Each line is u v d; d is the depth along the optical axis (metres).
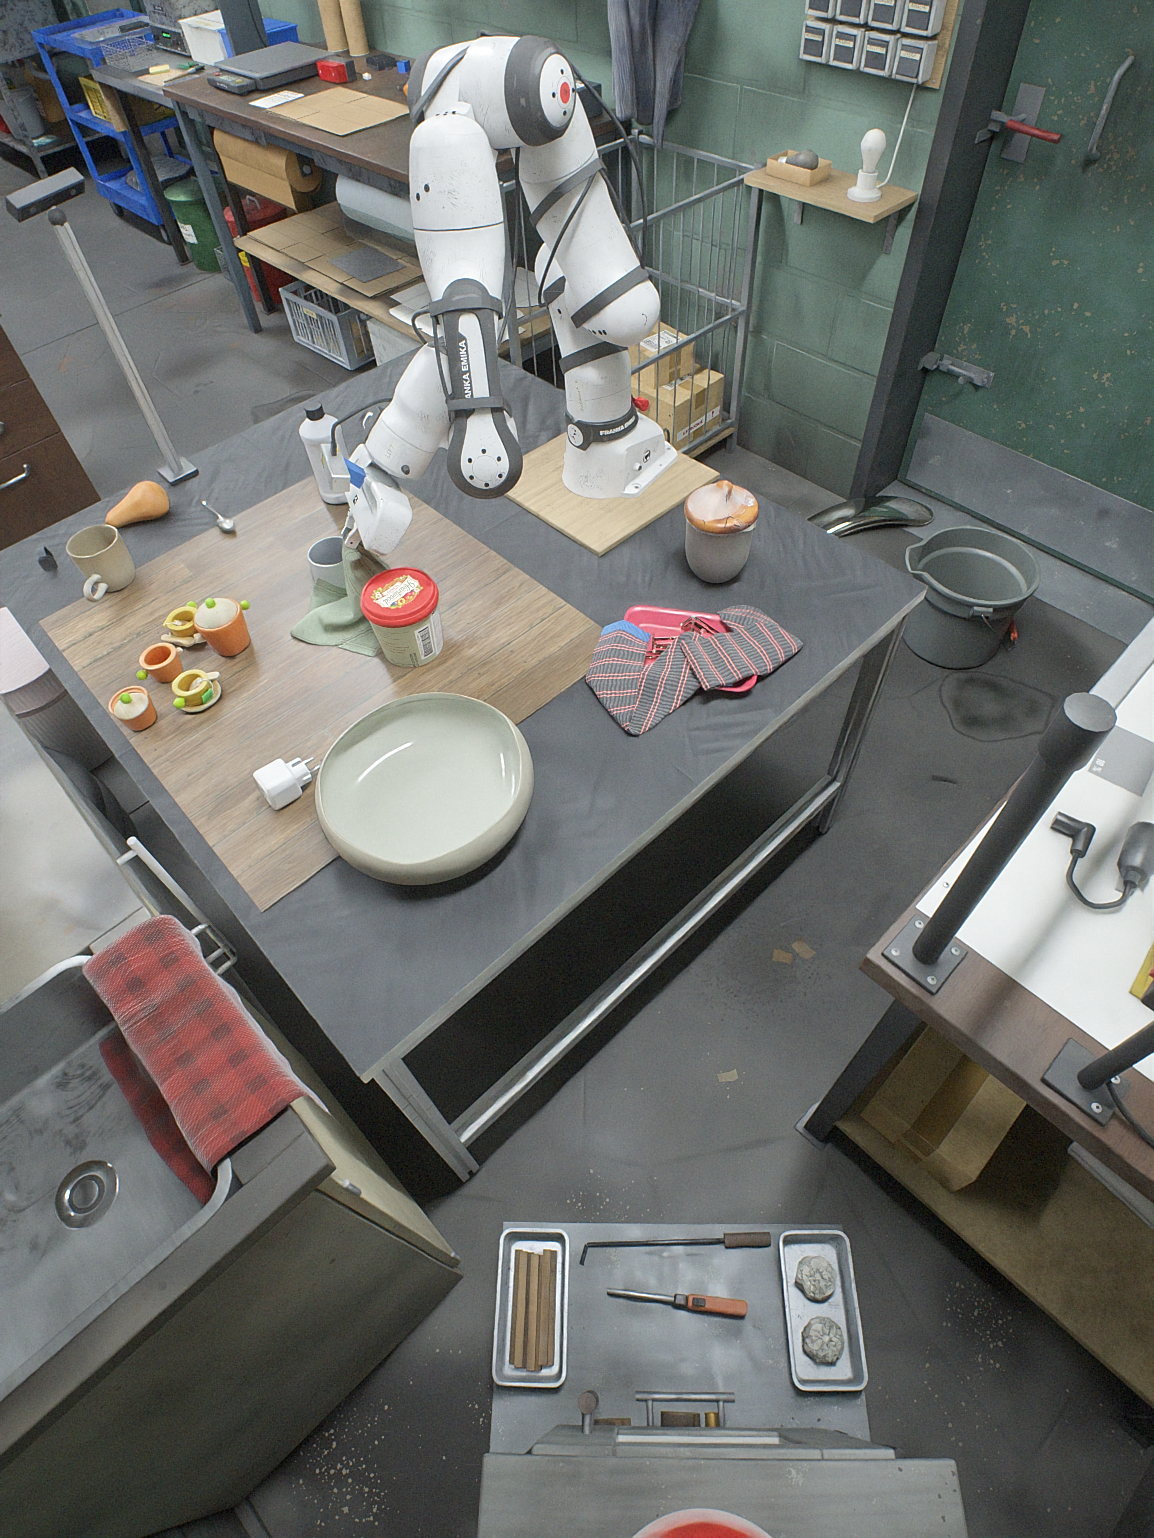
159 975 0.833
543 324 2.682
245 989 1.604
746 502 1.271
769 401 2.638
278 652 1.310
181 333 3.544
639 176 1.059
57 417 3.185
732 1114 1.570
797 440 2.648
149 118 3.596
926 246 1.998
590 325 1.227
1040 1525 1.192
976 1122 1.289
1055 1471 1.229
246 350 3.419
